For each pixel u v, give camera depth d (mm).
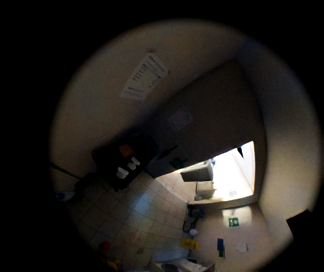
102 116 241
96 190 570
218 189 2683
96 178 634
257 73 234
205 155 947
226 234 1145
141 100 396
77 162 243
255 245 539
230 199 1492
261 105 417
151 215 1108
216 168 3845
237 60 277
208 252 911
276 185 526
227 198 1569
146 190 1327
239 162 2658
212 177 2023
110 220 526
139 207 1019
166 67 237
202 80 486
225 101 548
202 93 561
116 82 155
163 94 501
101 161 386
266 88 258
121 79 160
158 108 706
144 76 223
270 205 668
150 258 507
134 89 263
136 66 148
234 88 450
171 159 1135
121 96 241
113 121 353
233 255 605
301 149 173
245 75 340
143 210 1046
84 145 241
